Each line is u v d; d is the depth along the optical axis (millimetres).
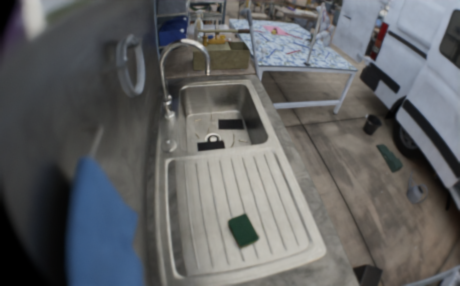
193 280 380
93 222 151
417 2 1385
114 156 358
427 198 1566
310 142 2095
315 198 634
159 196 558
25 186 80
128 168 435
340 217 1443
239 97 1177
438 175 1437
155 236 454
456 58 1077
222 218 549
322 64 1967
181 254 435
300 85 3000
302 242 511
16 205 56
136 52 470
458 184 1191
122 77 376
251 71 1251
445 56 1168
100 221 170
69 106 196
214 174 666
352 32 2779
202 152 723
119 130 407
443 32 1120
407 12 1577
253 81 1159
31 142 104
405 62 1869
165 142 698
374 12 2212
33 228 70
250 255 469
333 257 467
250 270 429
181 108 973
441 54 1214
